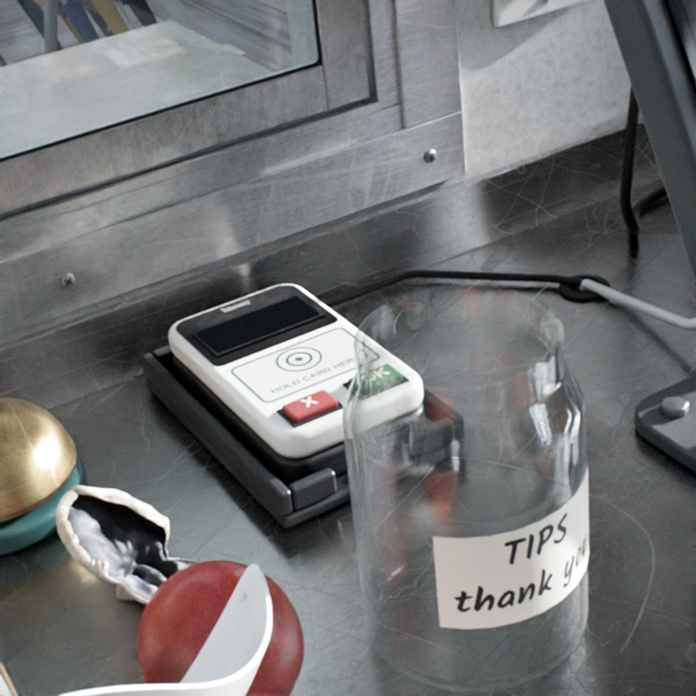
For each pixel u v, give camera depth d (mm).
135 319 728
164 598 496
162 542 597
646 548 577
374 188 781
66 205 695
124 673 549
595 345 718
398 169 784
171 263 736
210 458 670
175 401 693
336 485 626
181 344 692
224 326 696
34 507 619
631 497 608
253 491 634
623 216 782
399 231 791
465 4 769
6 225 683
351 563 591
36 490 618
